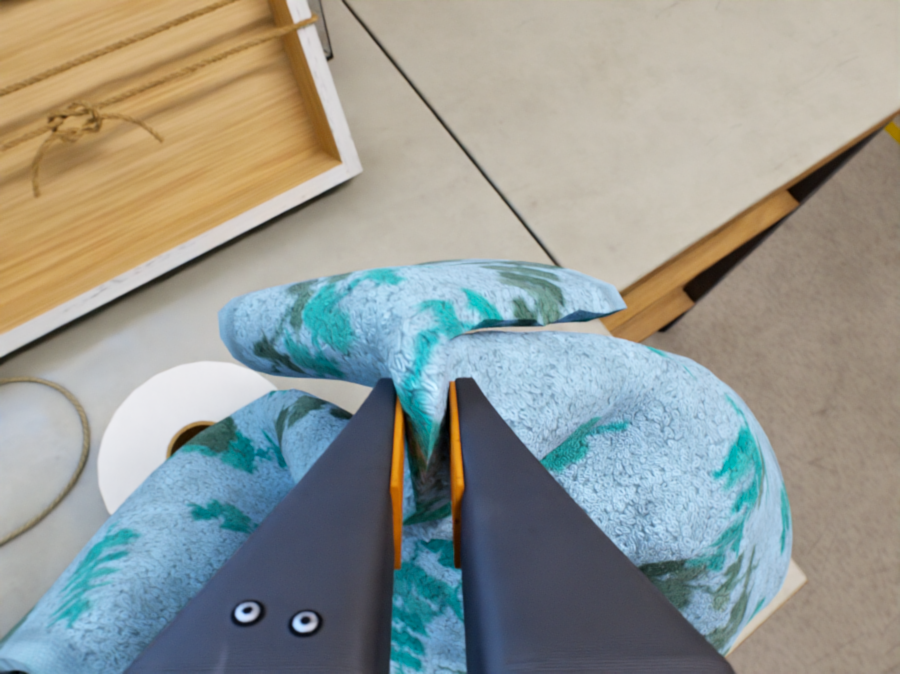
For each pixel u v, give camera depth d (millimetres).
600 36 607
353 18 583
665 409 172
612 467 175
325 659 76
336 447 113
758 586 220
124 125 436
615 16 618
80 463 421
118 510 223
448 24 592
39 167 420
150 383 342
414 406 121
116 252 463
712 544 176
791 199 1006
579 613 82
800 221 1617
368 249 502
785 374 1460
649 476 174
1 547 401
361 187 521
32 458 421
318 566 89
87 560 197
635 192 548
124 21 412
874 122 607
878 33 650
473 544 94
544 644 78
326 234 502
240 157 484
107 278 438
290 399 226
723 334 1479
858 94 617
